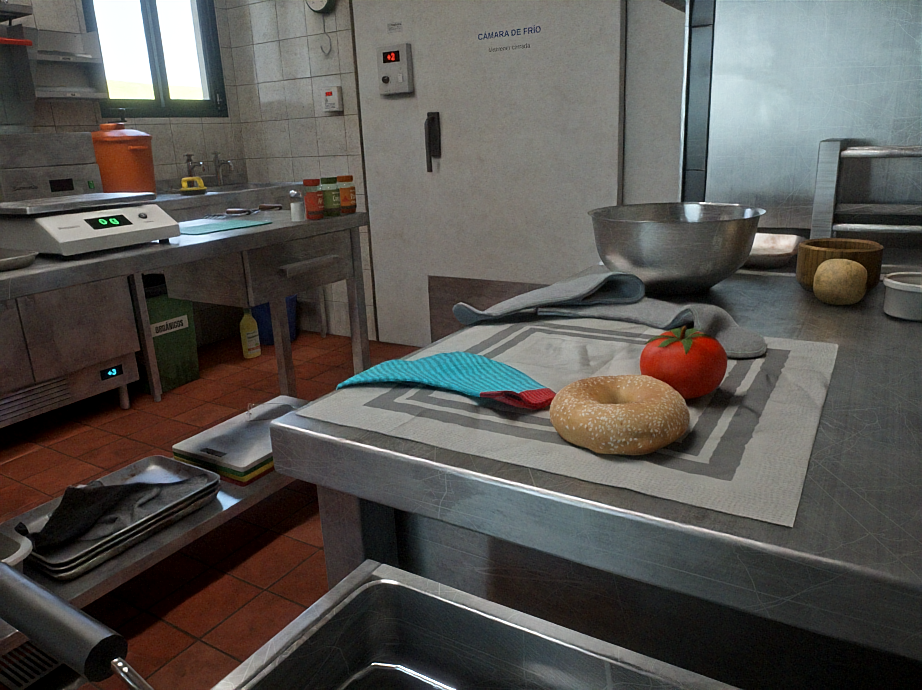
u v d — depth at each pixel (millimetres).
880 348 569
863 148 917
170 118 3558
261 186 3893
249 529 2009
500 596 484
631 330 646
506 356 589
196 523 1674
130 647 1548
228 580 1777
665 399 408
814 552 304
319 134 3661
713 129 1052
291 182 3797
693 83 1063
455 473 397
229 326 4046
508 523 385
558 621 462
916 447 395
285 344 2332
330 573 507
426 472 408
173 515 1658
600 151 2812
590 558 362
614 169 2802
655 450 395
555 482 376
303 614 370
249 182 4035
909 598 283
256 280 1735
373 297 3774
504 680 368
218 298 1801
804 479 365
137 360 3055
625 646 439
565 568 447
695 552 329
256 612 1650
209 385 3243
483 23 2930
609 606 437
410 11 3180
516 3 2830
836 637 304
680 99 2666
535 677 356
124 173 2923
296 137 3751
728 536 320
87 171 2669
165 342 3143
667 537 335
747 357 548
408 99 3313
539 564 458
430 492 411
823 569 299
